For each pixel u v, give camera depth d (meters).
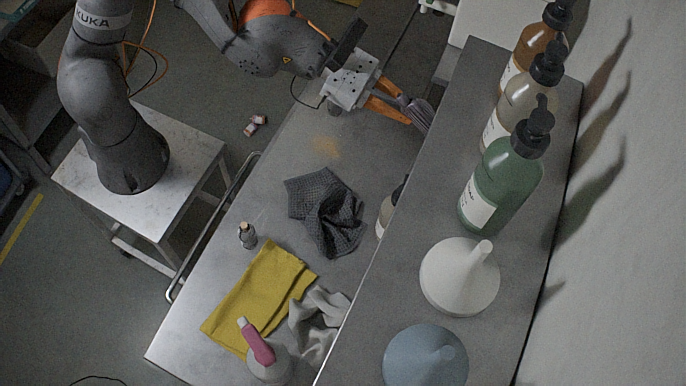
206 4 0.850
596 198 0.521
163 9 2.701
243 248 1.097
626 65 0.559
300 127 1.257
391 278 0.589
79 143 1.429
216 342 0.986
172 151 1.425
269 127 2.314
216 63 2.497
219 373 0.962
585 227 0.523
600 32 0.756
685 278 0.270
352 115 1.281
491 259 0.573
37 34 2.270
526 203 0.644
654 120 0.417
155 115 1.486
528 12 0.905
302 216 1.121
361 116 1.281
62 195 2.100
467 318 0.568
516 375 0.538
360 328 0.559
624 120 0.510
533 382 0.473
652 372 0.262
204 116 2.333
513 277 0.594
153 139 1.334
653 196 0.369
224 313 1.009
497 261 0.603
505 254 0.608
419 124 0.960
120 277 1.933
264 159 1.208
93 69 1.014
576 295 0.466
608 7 0.743
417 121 0.956
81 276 1.922
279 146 1.228
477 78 0.746
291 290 1.049
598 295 0.410
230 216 1.133
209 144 1.441
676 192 0.327
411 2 1.507
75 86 0.998
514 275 0.595
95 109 1.026
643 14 0.536
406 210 0.633
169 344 0.984
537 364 0.488
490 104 0.722
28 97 2.066
